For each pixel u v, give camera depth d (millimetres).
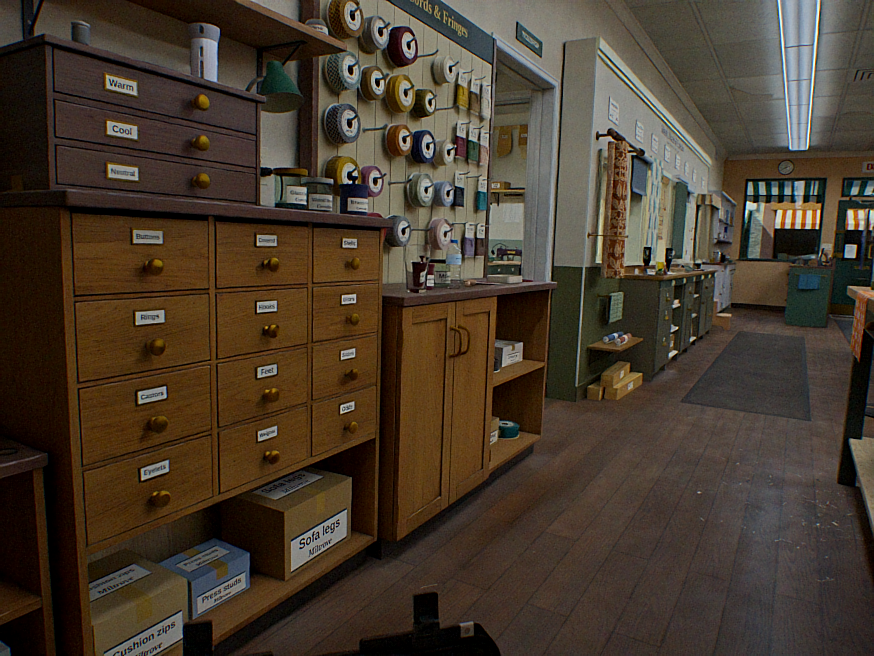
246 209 1330
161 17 1541
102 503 1135
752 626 1673
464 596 1790
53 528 1137
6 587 1136
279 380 1508
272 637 1569
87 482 1106
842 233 11198
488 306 2351
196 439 1310
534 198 4019
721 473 2868
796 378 5178
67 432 1076
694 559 2045
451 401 2165
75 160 1101
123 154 1183
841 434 3560
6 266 1133
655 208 5633
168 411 1242
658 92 6470
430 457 2088
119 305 1129
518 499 2505
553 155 3952
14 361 1151
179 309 1243
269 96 1586
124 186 1188
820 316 9221
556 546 2113
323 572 1731
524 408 3091
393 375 1881
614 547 2117
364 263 1758
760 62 6185
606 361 4784
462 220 2879
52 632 1131
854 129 9111
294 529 1674
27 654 1168
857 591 1859
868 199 10937
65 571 1130
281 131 1935
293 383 1552
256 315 1424
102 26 1414
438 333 2055
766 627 1669
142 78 1197
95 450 1114
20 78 1086
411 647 838
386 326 1877
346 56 1971
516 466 2887
